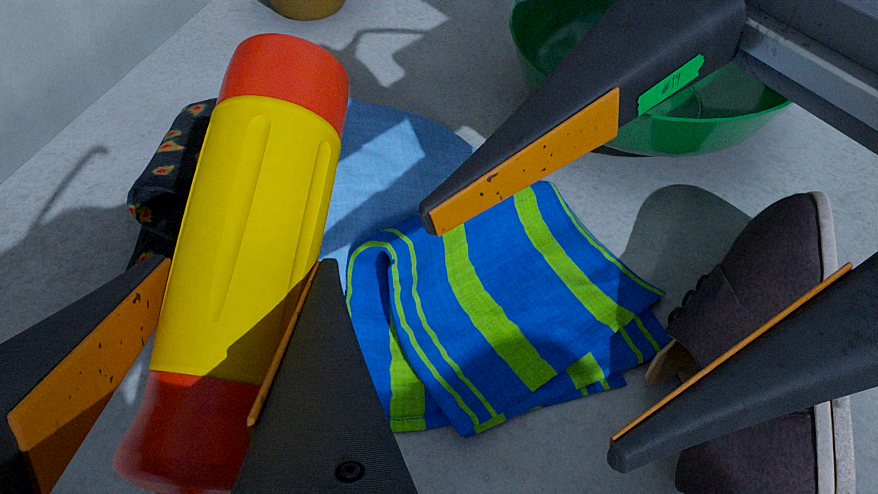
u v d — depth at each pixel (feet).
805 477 0.926
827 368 0.364
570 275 1.381
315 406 0.299
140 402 1.214
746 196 1.592
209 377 0.399
